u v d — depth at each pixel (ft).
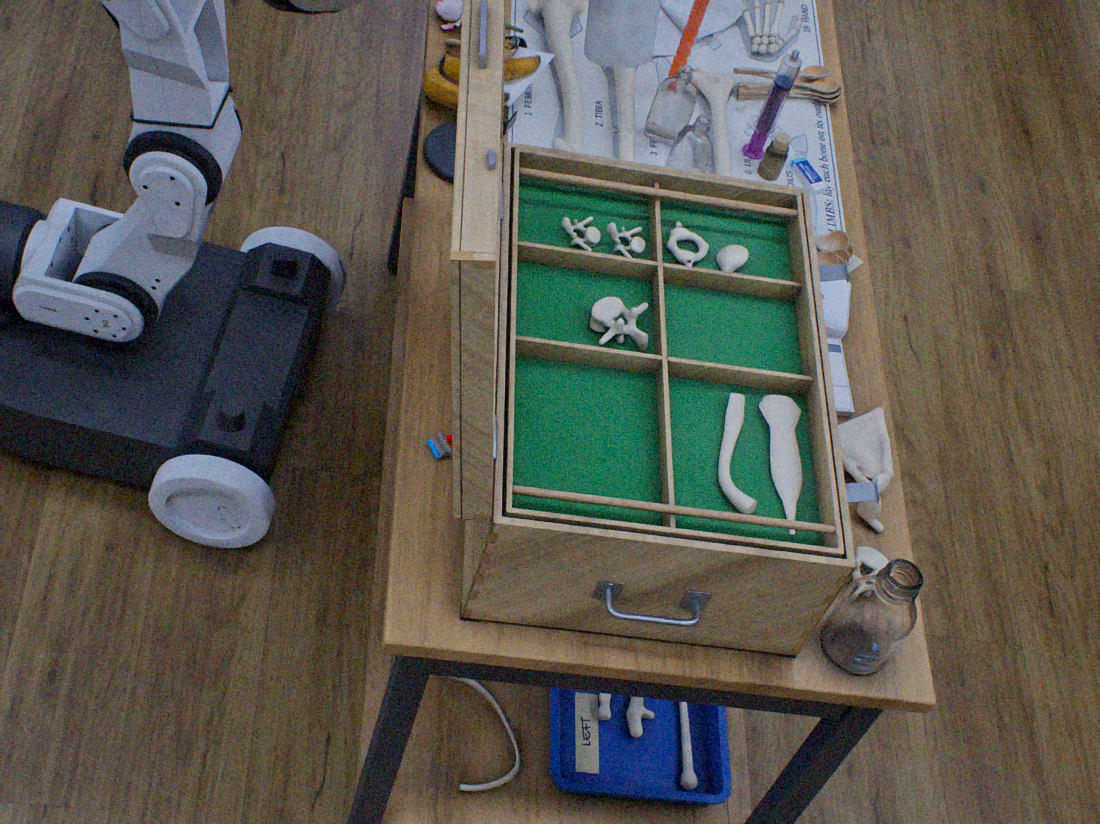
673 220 7.075
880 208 12.170
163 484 8.902
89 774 8.409
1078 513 10.818
